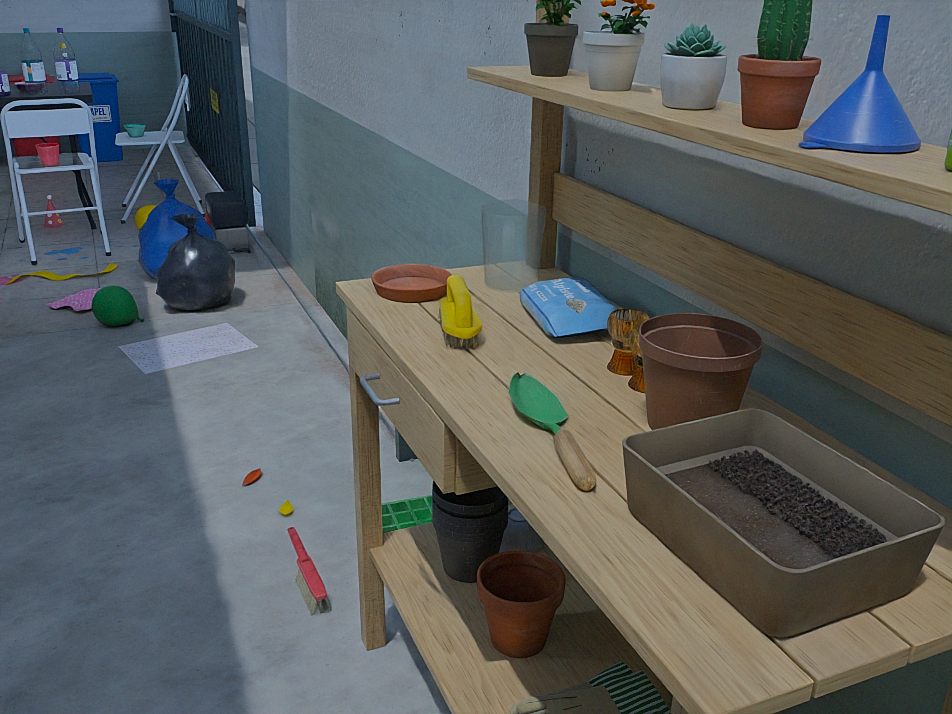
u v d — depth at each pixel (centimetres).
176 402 306.6
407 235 268.9
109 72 696.1
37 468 265.2
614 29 126.5
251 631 201.7
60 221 509.5
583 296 147.0
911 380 99.3
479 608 169.1
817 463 95.3
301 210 404.6
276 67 409.7
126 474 262.9
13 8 655.6
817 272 115.5
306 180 386.0
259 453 275.4
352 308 158.2
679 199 140.6
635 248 147.0
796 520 90.1
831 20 107.4
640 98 124.8
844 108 90.4
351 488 257.6
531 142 169.5
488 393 124.3
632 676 149.1
